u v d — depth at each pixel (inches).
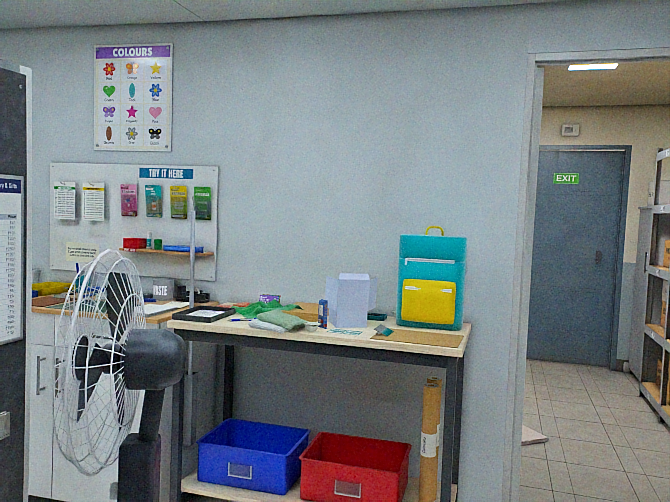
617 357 218.32
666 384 164.20
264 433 109.95
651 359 189.07
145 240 118.78
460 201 103.16
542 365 221.91
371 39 105.83
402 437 108.24
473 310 103.58
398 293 98.53
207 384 114.47
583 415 167.54
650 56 94.46
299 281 111.97
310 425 112.94
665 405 164.56
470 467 105.22
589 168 219.49
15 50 126.15
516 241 101.03
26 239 45.78
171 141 117.38
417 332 93.14
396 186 106.03
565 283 223.84
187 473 109.10
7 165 43.72
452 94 102.57
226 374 114.56
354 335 89.58
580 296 222.69
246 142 113.34
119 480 43.36
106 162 121.83
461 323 96.59
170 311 103.48
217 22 113.58
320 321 93.69
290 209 111.68
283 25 110.09
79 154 123.43
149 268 119.87
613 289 219.55
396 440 108.57
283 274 112.77
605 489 122.51
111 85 120.14
